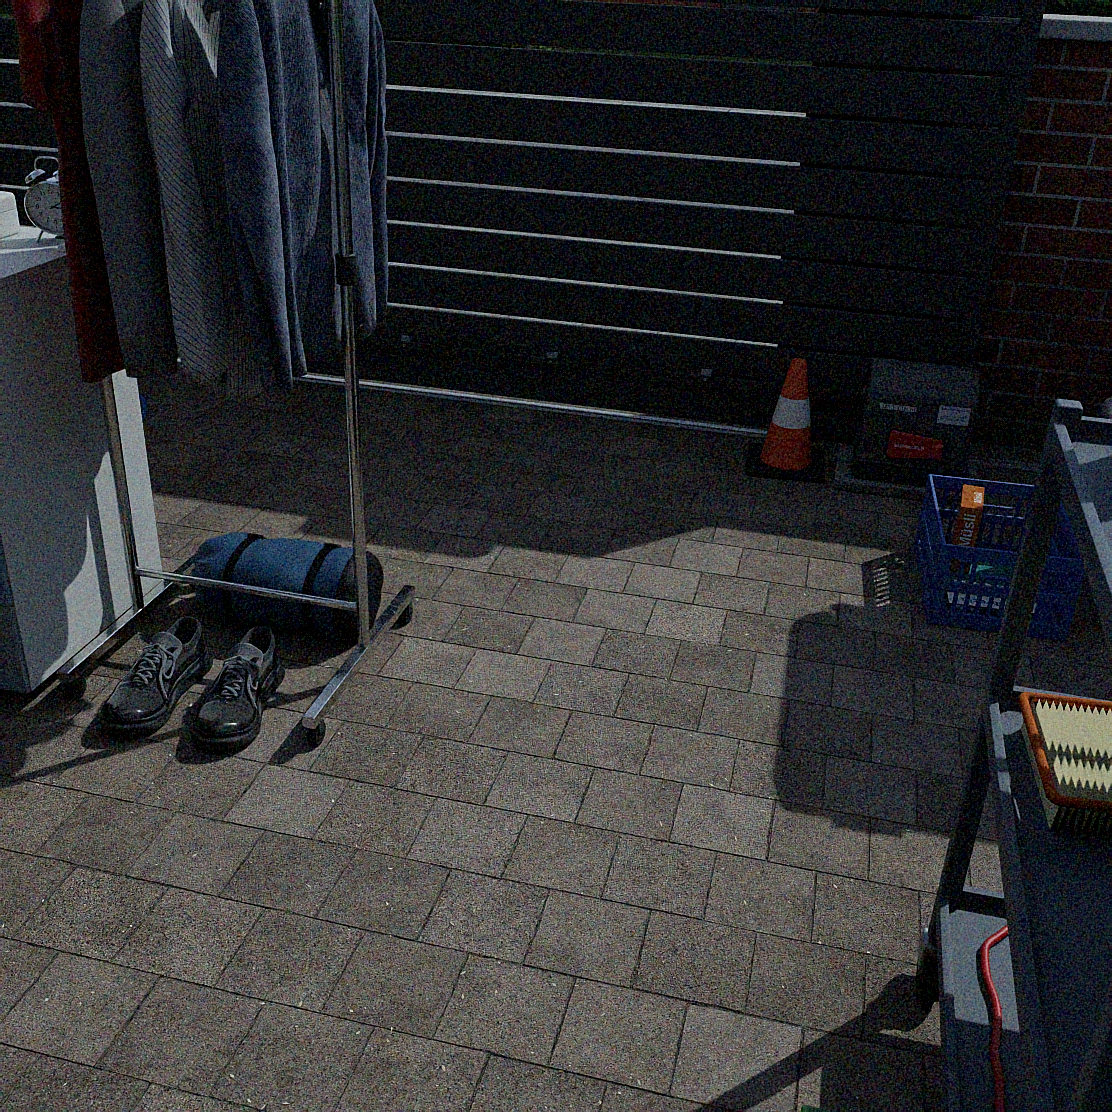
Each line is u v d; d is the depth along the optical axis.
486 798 2.076
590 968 1.739
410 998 1.678
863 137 3.226
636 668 2.464
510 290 3.663
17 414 2.073
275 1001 1.665
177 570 2.611
